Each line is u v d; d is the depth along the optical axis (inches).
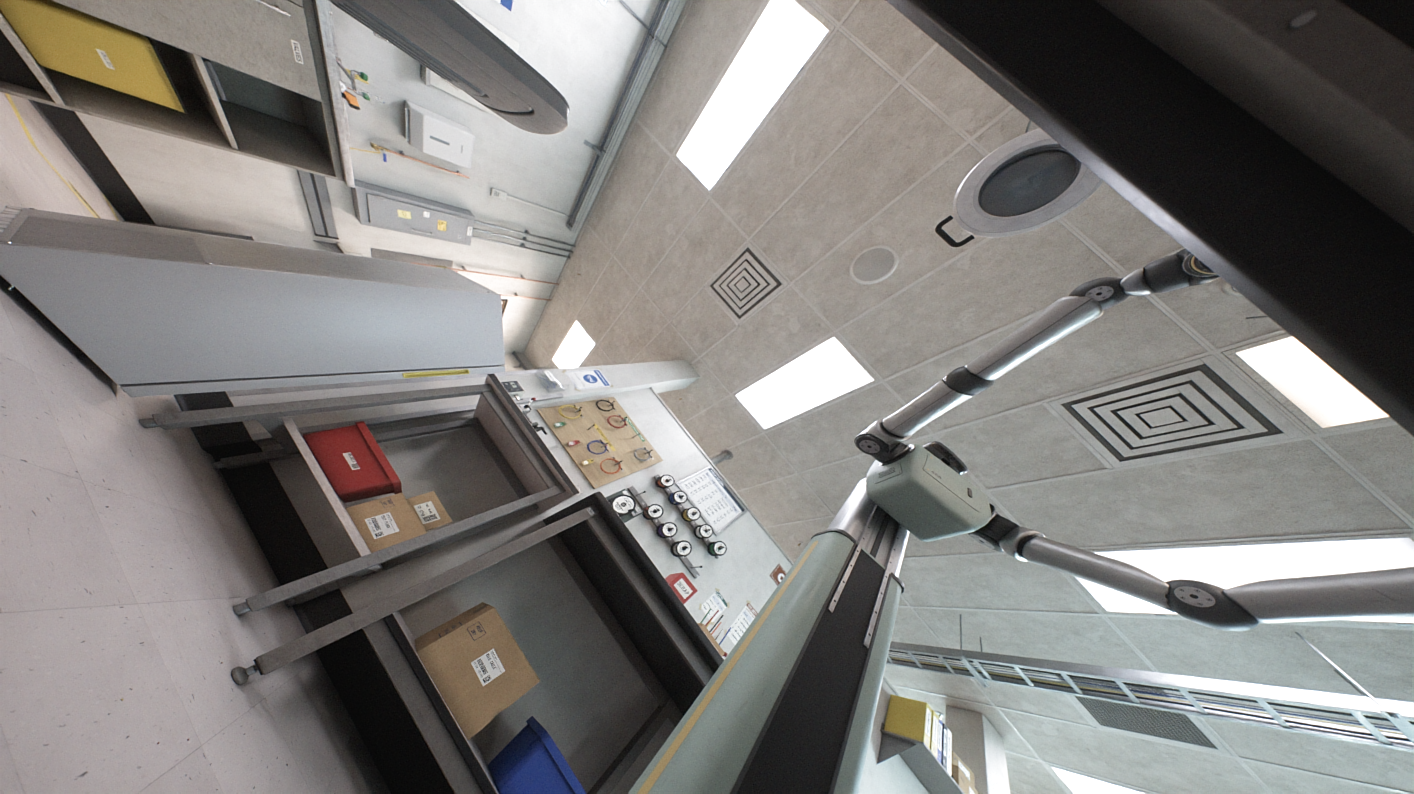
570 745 48.52
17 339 22.26
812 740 15.95
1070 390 67.19
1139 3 9.55
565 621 57.18
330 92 59.48
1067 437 70.02
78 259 24.62
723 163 92.33
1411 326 9.31
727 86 84.75
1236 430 56.48
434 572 50.98
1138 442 63.70
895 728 81.75
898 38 63.97
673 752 14.53
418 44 20.85
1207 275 17.22
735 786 13.33
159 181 74.06
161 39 48.00
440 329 44.77
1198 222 10.71
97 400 26.94
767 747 14.87
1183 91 10.07
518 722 46.81
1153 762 82.08
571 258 147.27
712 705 16.10
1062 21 10.88
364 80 64.03
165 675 18.35
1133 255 56.64
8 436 17.55
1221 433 57.54
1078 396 66.60
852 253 81.55
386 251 110.76
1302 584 19.54
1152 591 23.47
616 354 152.73
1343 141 8.50
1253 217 10.13
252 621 30.23
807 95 75.64
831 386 96.75
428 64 23.16
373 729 39.43
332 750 30.68
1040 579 82.51
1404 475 49.17
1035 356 68.49
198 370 32.33
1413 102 7.48
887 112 68.65
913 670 116.00
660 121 99.13
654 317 129.74
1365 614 17.93
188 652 20.88
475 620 40.01
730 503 98.82
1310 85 8.17
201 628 23.26
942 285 73.38
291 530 44.90
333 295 35.35
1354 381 10.50
